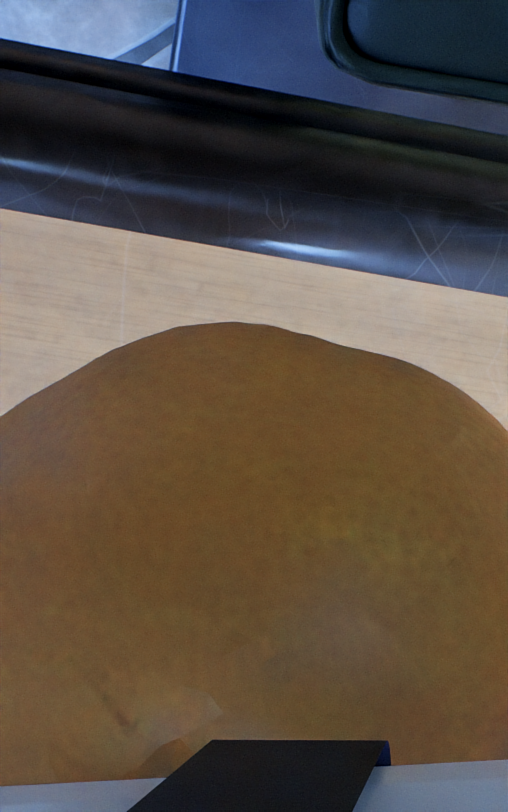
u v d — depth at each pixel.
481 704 0.121
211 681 0.116
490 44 0.482
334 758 0.094
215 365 0.128
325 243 0.240
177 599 0.116
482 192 0.246
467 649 0.120
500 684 0.122
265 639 0.115
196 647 0.116
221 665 0.115
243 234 0.239
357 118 0.252
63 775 0.118
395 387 0.129
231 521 0.118
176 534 0.117
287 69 0.937
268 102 0.250
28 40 0.944
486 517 0.124
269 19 0.919
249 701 0.115
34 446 0.126
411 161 0.246
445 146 0.254
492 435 0.132
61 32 0.942
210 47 0.927
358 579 0.117
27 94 0.235
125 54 0.954
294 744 0.099
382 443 0.123
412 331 0.250
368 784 0.094
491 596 0.122
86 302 0.244
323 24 0.481
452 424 0.128
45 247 0.238
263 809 0.079
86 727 0.117
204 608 0.116
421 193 0.243
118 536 0.118
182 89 0.247
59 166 0.233
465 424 0.130
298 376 0.128
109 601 0.117
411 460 0.123
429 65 0.490
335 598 0.116
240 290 0.244
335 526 0.118
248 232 0.239
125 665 0.117
